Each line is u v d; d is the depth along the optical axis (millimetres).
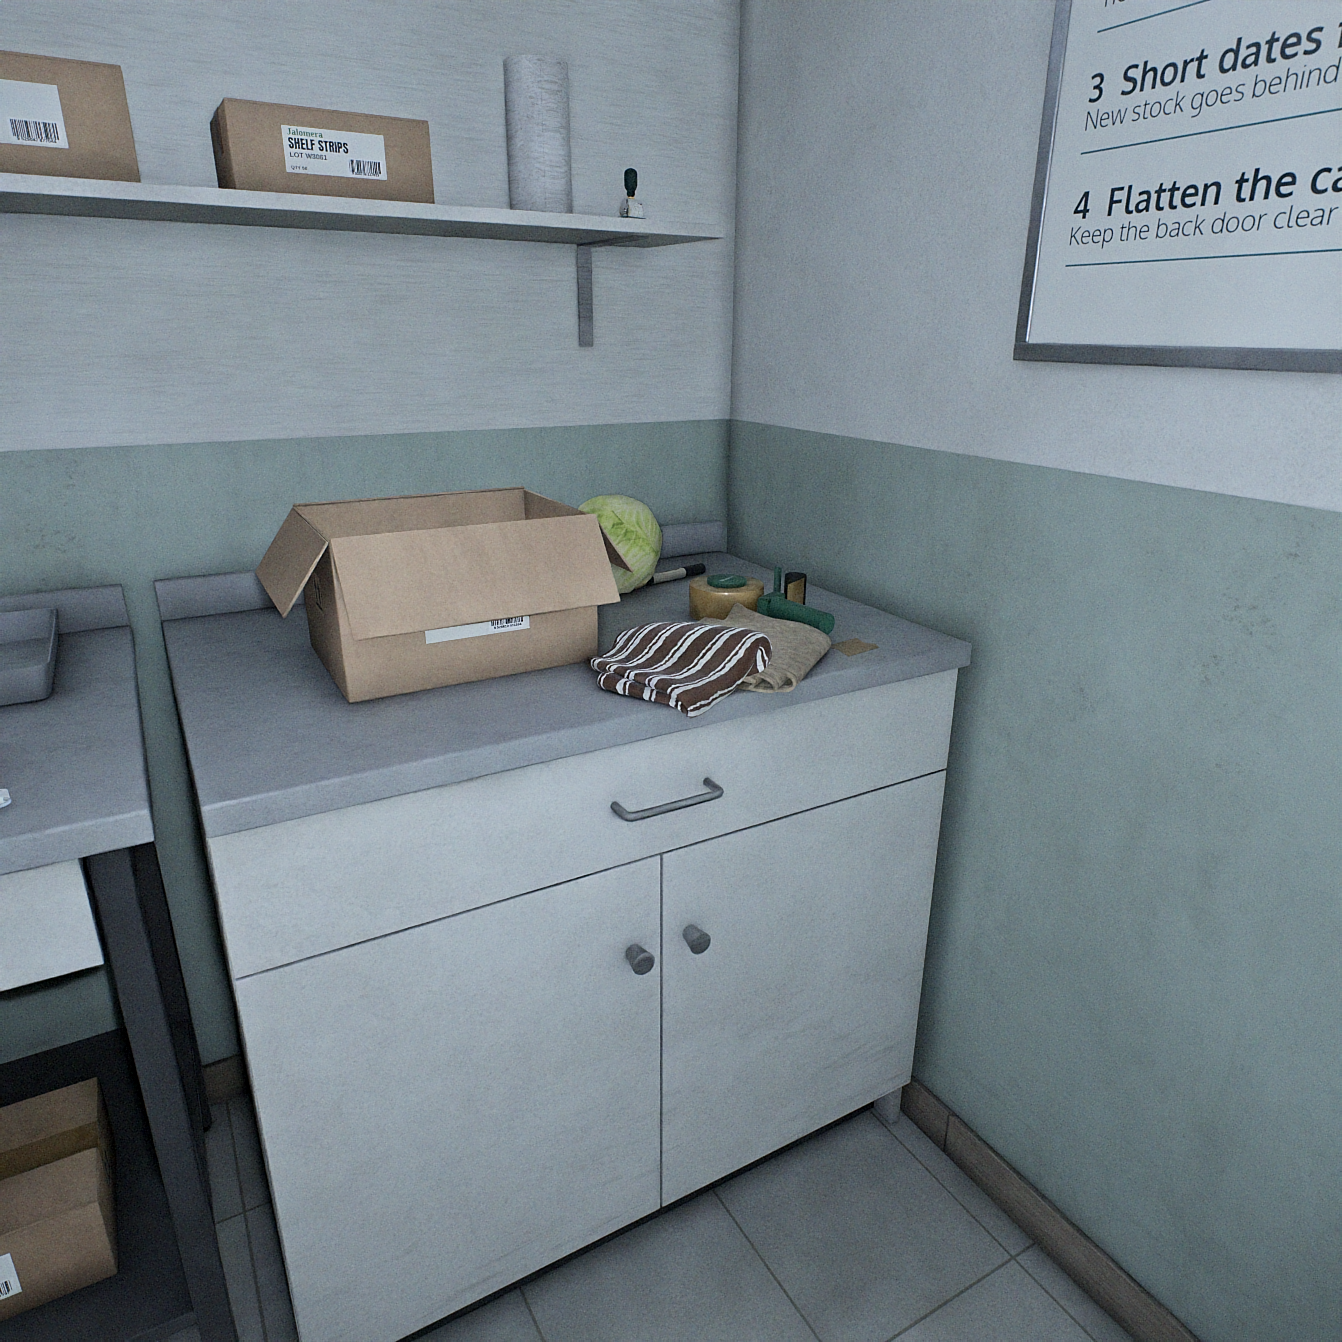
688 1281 1374
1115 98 1031
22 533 1287
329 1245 1092
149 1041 957
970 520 1324
